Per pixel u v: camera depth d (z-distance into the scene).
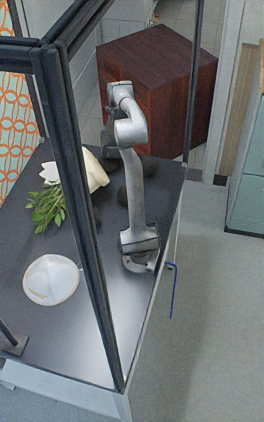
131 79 2.125
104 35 3.097
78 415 1.657
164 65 2.147
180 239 2.198
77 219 0.424
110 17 2.961
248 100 1.896
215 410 1.659
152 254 1.239
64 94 0.295
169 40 2.315
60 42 0.273
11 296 1.188
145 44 2.291
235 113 1.989
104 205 1.392
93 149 1.561
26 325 1.132
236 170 2.013
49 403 1.688
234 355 1.805
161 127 2.275
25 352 1.084
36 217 1.298
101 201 1.403
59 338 1.108
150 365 1.788
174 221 1.746
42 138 1.581
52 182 1.323
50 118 0.312
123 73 2.168
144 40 2.320
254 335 1.860
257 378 1.737
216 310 1.943
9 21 1.188
